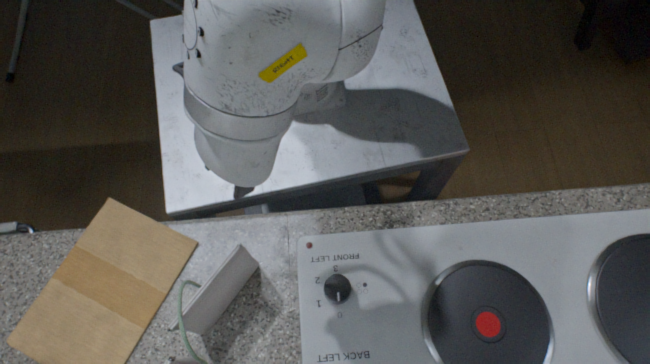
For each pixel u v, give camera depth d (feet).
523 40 5.970
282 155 2.116
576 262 1.860
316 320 1.790
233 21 0.734
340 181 2.140
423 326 1.761
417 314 1.792
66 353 1.770
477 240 1.903
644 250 1.848
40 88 5.826
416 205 1.992
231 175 1.041
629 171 5.215
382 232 1.925
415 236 1.915
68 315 1.826
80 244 1.940
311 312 1.802
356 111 2.201
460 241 1.903
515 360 1.696
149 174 5.323
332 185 2.168
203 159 1.074
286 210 4.255
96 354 1.766
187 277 1.888
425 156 2.099
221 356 1.765
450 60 5.871
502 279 1.813
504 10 6.173
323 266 1.873
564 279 1.834
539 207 1.976
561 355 1.724
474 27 6.071
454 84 5.726
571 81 5.706
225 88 0.833
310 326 1.782
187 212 2.060
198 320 1.617
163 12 6.282
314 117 2.193
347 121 2.180
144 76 5.869
